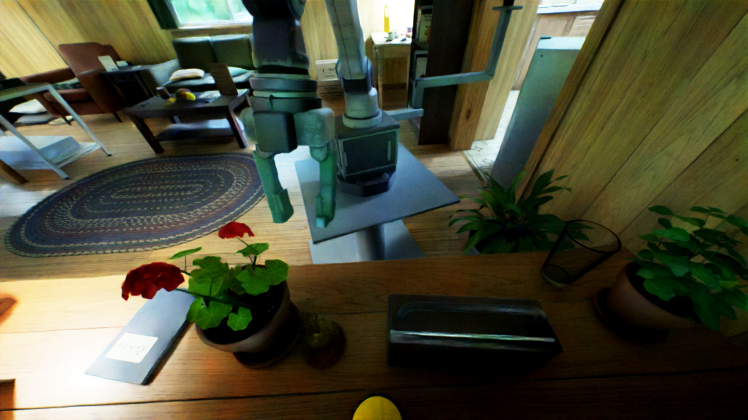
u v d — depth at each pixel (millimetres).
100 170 2216
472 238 882
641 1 665
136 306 547
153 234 1525
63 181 2098
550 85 1199
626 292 415
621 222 753
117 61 2995
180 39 3065
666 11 613
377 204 766
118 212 1715
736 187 514
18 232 1602
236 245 1427
